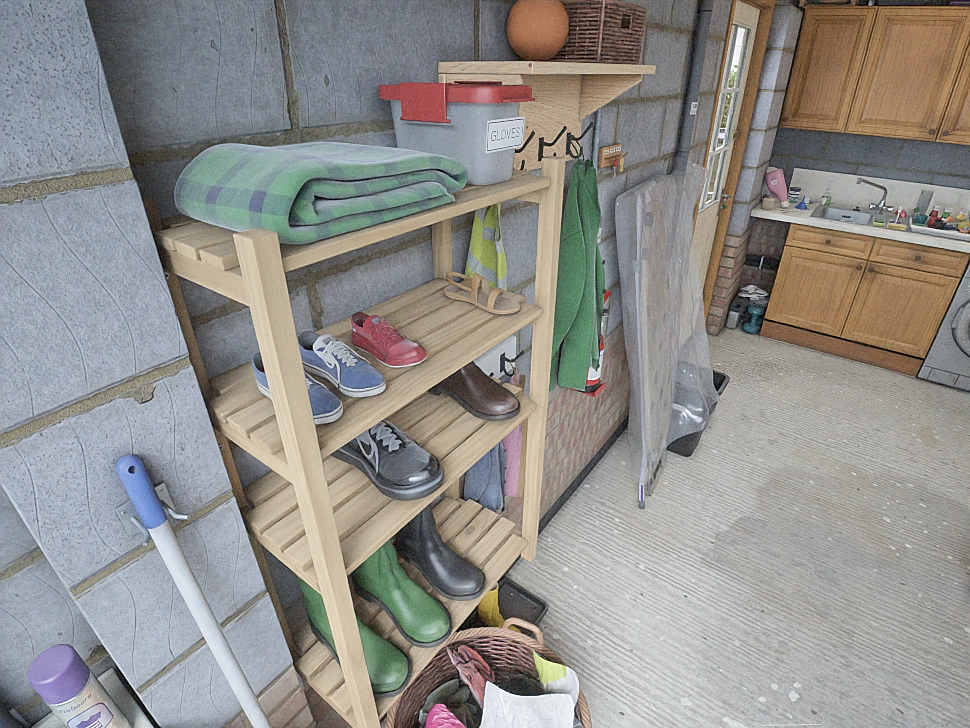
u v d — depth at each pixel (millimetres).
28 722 683
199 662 775
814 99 3241
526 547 1316
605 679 1662
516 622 1448
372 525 798
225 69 656
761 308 3746
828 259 3320
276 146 702
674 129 2085
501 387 1060
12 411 492
